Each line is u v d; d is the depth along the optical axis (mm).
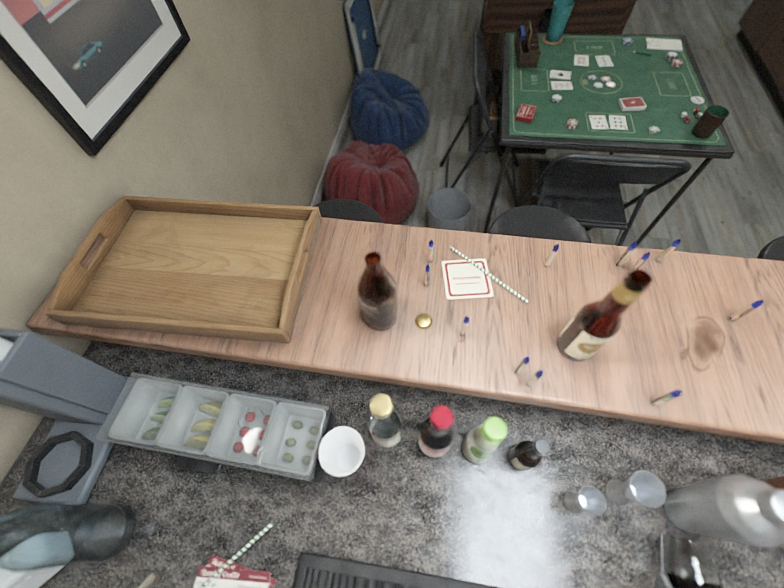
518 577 642
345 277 782
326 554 669
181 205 862
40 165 756
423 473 728
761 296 721
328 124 2400
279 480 733
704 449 732
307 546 677
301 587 641
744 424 607
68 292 747
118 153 923
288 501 714
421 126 2514
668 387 641
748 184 2293
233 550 679
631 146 1477
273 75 1629
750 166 2368
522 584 638
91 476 734
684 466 718
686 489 639
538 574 644
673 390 581
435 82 2988
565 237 1204
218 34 1242
